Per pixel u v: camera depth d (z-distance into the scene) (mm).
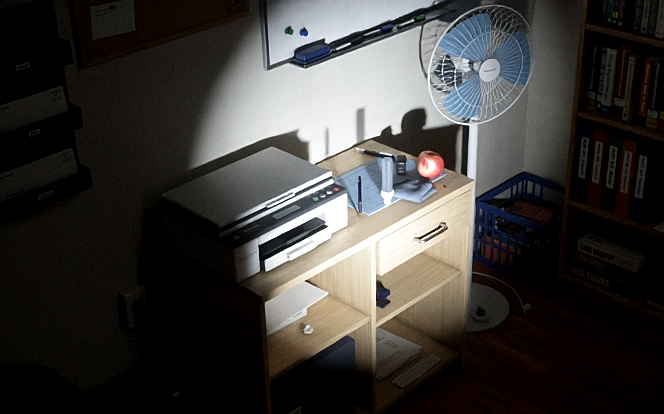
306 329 3040
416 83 3631
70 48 2515
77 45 2582
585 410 3386
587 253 3876
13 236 2638
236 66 2996
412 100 3646
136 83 2759
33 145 2588
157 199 2945
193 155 2989
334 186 2951
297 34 3112
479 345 3713
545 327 3800
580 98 3643
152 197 2929
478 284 4036
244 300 2758
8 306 2697
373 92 3478
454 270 3413
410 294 3294
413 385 3417
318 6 3137
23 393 2746
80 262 2820
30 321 2764
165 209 2864
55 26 2523
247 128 3110
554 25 3973
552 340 3729
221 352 2948
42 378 2739
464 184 3217
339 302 3193
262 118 3141
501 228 4266
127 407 2897
